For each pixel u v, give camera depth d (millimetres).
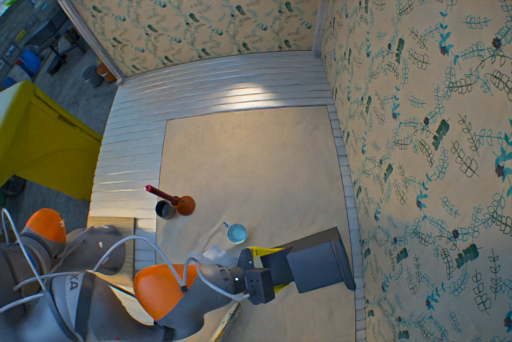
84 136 1305
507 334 95
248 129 949
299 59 1084
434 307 304
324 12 827
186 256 782
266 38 1025
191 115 1004
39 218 401
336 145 900
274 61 1091
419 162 400
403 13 337
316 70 1051
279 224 805
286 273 492
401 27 364
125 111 1051
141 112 1036
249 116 972
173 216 811
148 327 314
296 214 813
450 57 248
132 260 767
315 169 868
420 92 363
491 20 125
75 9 583
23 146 768
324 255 383
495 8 106
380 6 416
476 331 163
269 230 800
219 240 797
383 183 578
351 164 834
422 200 394
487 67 171
